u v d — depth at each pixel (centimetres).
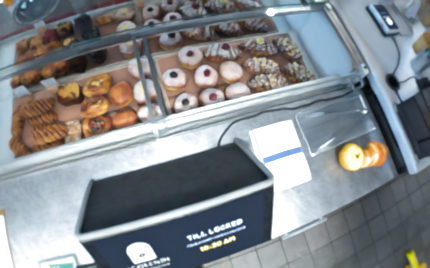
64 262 52.8
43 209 56.6
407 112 67.6
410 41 85.6
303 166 68.2
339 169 70.7
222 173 54.5
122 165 63.5
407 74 78.7
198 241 49.8
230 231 51.4
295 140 70.5
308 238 139.5
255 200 49.0
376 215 149.1
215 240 51.3
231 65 91.2
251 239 55.5
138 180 57.1
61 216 56.9
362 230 144.5
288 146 69.6
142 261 47.8
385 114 75.1
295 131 71.5
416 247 143.9
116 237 42.4
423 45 78.0
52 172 60.1
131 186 55.0
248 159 58.0
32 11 66.1
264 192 48.8
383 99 74.3
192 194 49.0
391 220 148.9
